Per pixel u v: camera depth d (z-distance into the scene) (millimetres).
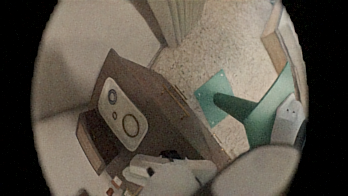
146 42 732
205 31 954
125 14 376
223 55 956
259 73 872
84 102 484
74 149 292
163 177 93
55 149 189
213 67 1001
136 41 619
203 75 1035
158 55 1087
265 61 819
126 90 284
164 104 378
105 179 350
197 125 654
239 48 896
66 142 266
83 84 405
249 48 860
